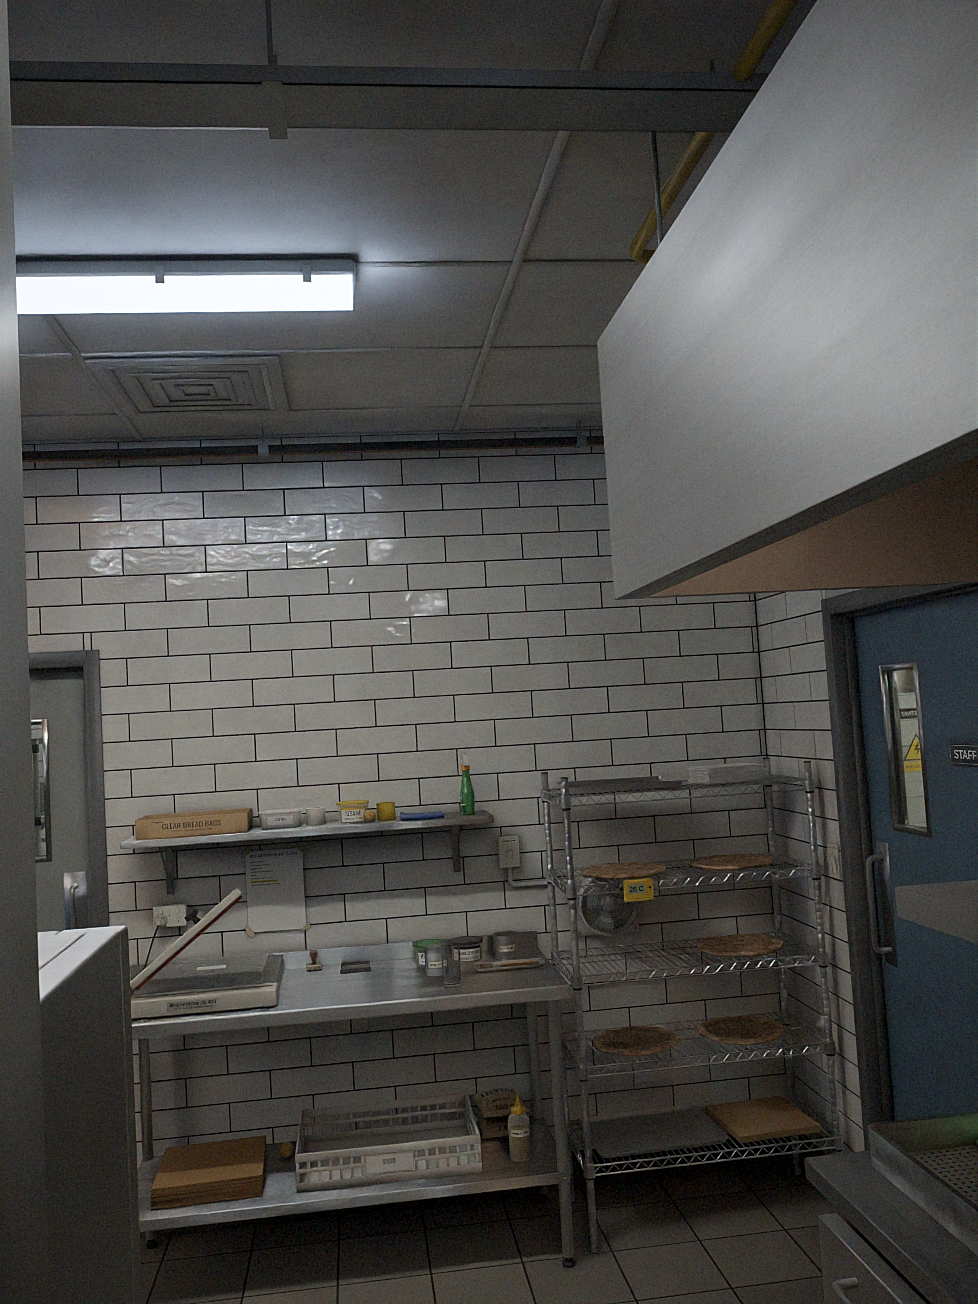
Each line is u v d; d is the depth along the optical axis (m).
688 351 1.566
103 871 3.844
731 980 4.101
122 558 3.938
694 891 4.107
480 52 1.779
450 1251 3.542
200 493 3.986
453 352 3.235
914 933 3.280
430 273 2.650
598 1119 3.860
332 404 3.683
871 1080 3.472
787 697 3.957
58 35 1.672
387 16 1.674
